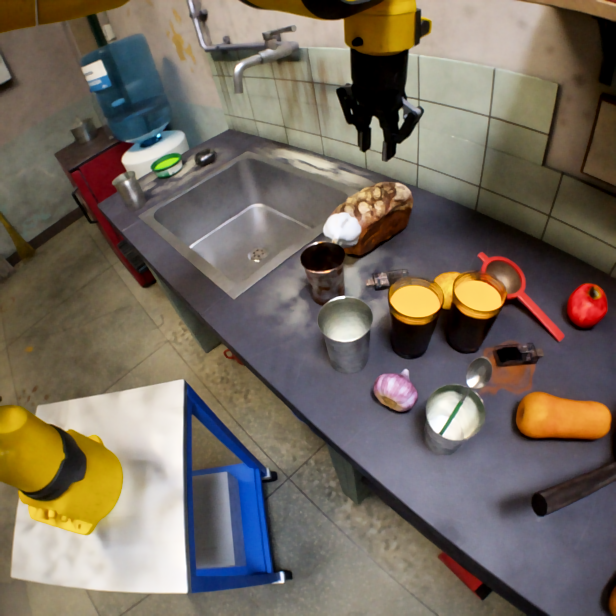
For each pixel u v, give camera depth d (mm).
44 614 885
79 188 1457
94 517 477
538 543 301
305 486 1163
